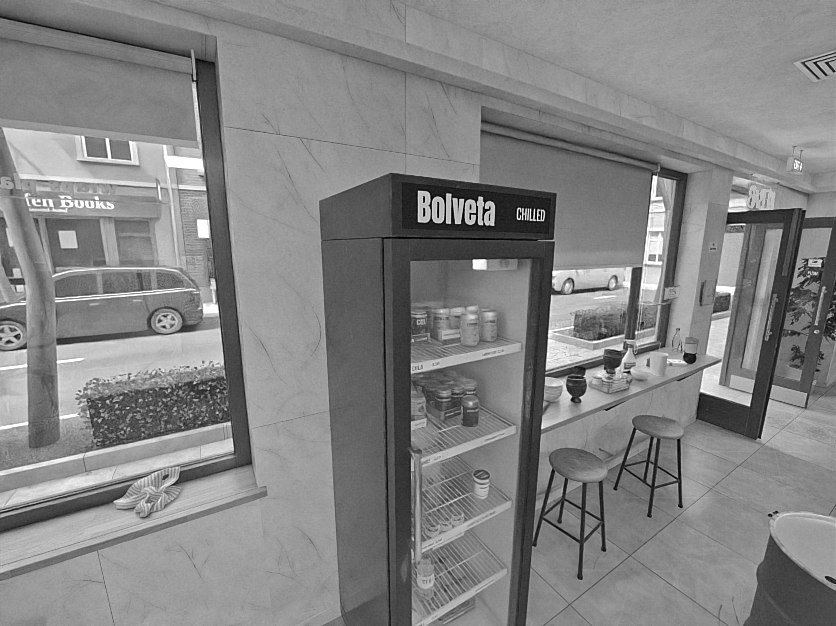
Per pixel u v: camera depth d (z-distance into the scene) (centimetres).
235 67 115.7
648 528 227.1
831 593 109.8
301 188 132.6
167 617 132.0
